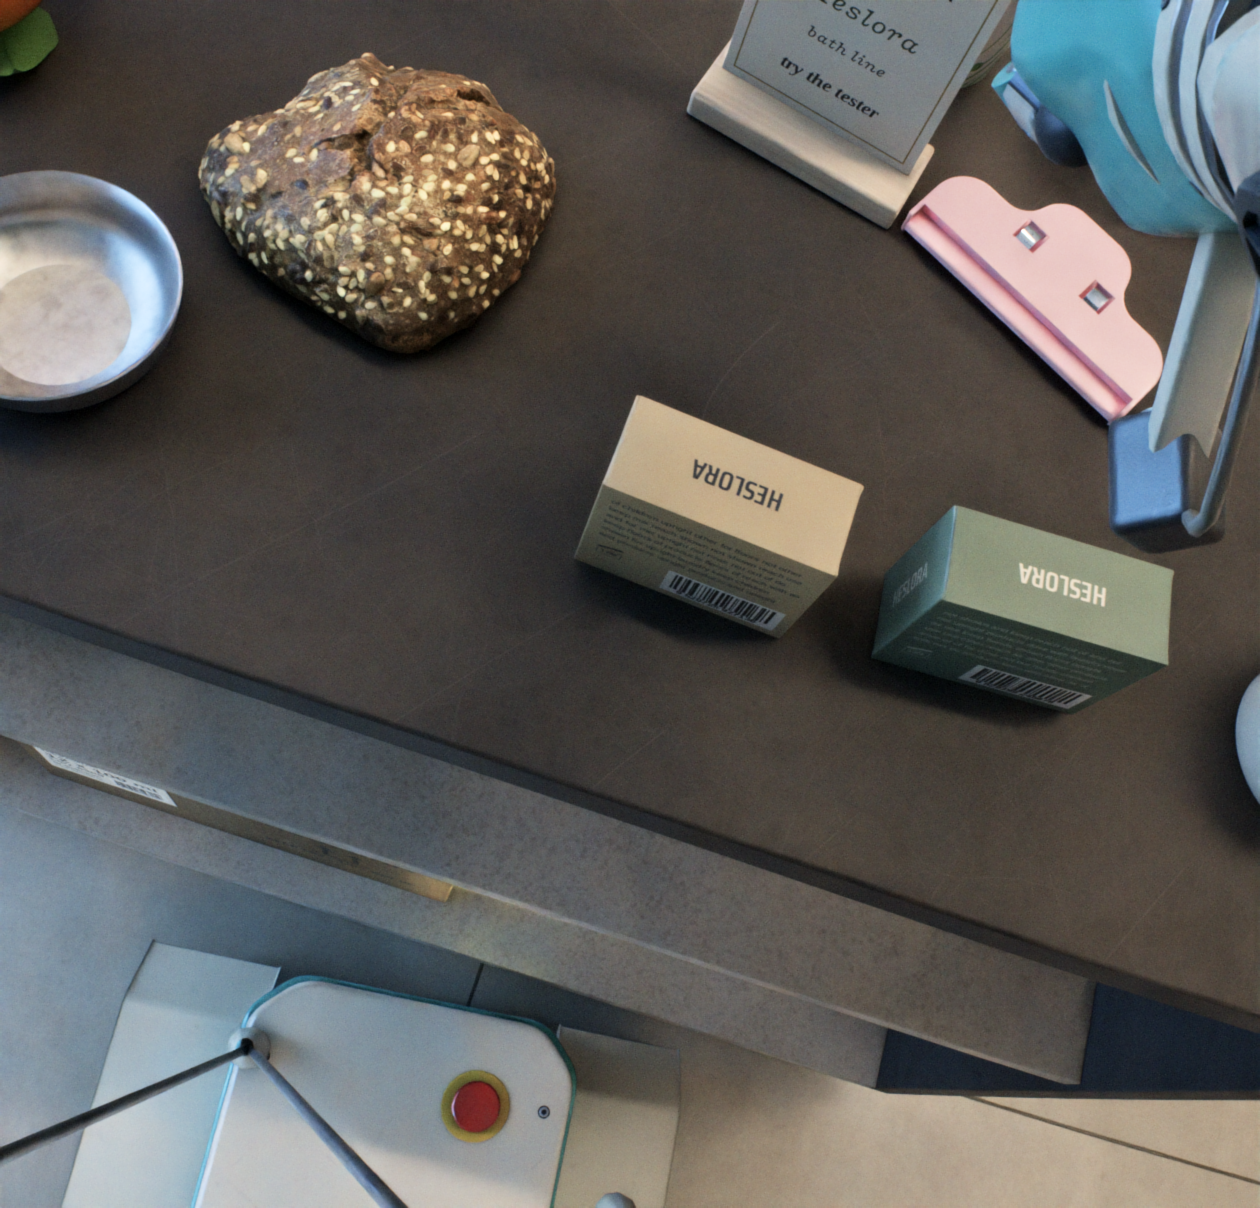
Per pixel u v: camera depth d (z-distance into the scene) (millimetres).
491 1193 854
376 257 404
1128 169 222
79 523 387
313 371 421
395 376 426
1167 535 245
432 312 413
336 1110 853
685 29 505
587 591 414
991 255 479
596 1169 973
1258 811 437
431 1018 885
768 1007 1075
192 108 446
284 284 416
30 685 715
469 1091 865
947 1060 954
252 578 392
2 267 404
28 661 719
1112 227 516
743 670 415
